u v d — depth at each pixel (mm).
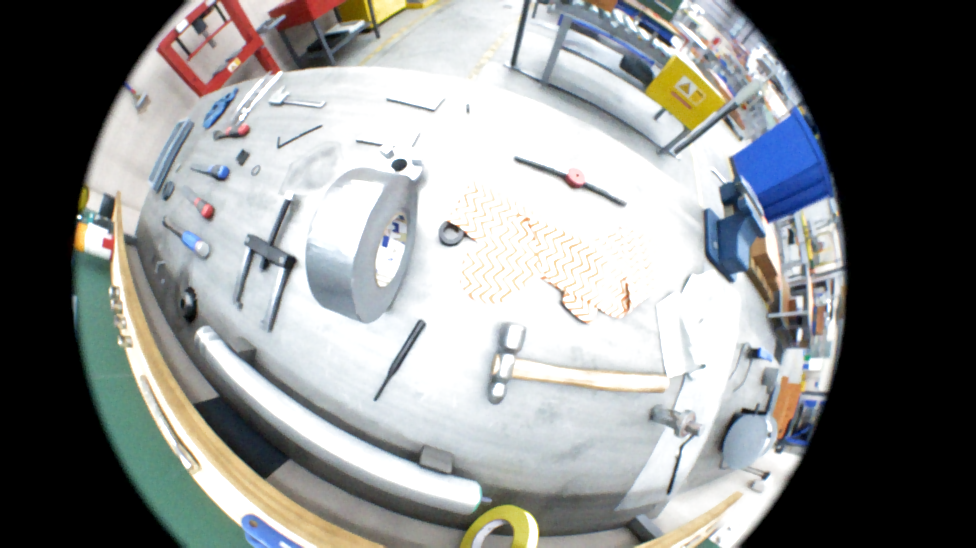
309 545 56
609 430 264
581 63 1493
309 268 153
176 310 268
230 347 237
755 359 350
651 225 310
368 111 328
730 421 320
